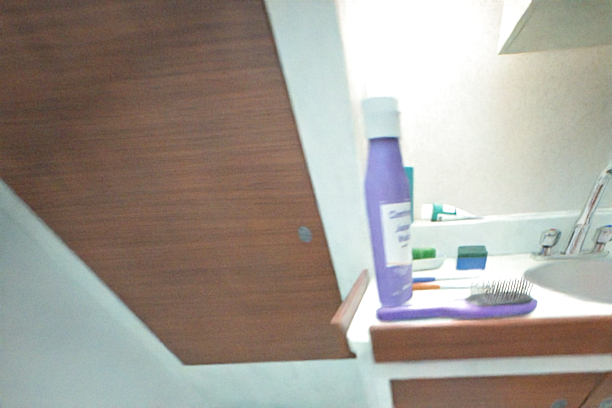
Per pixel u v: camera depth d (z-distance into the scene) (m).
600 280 0.491
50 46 0.283
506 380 0.332
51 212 0.402
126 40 0.279
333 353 0.626
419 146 0.561
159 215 0.405
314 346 0.609
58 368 0.458
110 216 0.406
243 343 0.603
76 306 0.485
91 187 0.378
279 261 0.459
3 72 0.296
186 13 0.267
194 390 0.736
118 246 0.440
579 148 0.516
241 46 0.282
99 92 0.308
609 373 0.323
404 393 0.353
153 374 0.624
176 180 0.371
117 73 0.297
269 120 0.325
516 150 0.536
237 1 0.261
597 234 0.480
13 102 0.314
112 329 0.542
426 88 0.501
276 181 0.372
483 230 0.525
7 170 0.363
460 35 0.454
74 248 0.443
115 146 0.344
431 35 0.461
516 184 0.574
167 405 0.657
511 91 0.481
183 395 0.703
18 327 0.413
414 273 0.481
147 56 0.288
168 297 0.513
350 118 0.324
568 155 0.526
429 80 0.494
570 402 0.368
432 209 0.513
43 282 0.442
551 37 0.368
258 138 0.338
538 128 0.508
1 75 0.298
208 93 0.308
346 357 0.636
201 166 0.360
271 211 0.400
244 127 0.330
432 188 0.609
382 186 0.242
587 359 0.304
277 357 0.637
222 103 0.314
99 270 0.472
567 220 0.511
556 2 0.297
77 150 0.347
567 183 0.556
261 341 0.598
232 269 0.470
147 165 0.359
